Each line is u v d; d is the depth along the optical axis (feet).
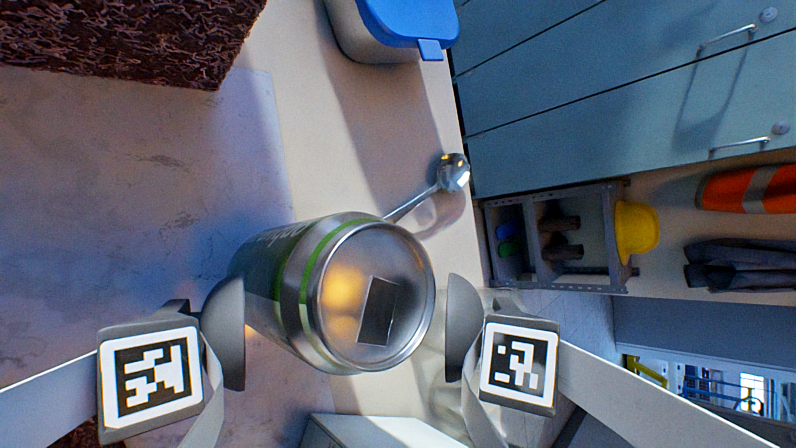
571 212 5.115
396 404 0.886
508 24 3.973
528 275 5.908
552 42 3.623
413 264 0.412
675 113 2.900
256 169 0.654
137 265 0.507
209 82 0.561
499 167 4.489
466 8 4.373
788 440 5.697
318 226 0.365
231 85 0.625
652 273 4.374
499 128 4.372
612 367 0.188
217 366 0.206
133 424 0.192
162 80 0.526
